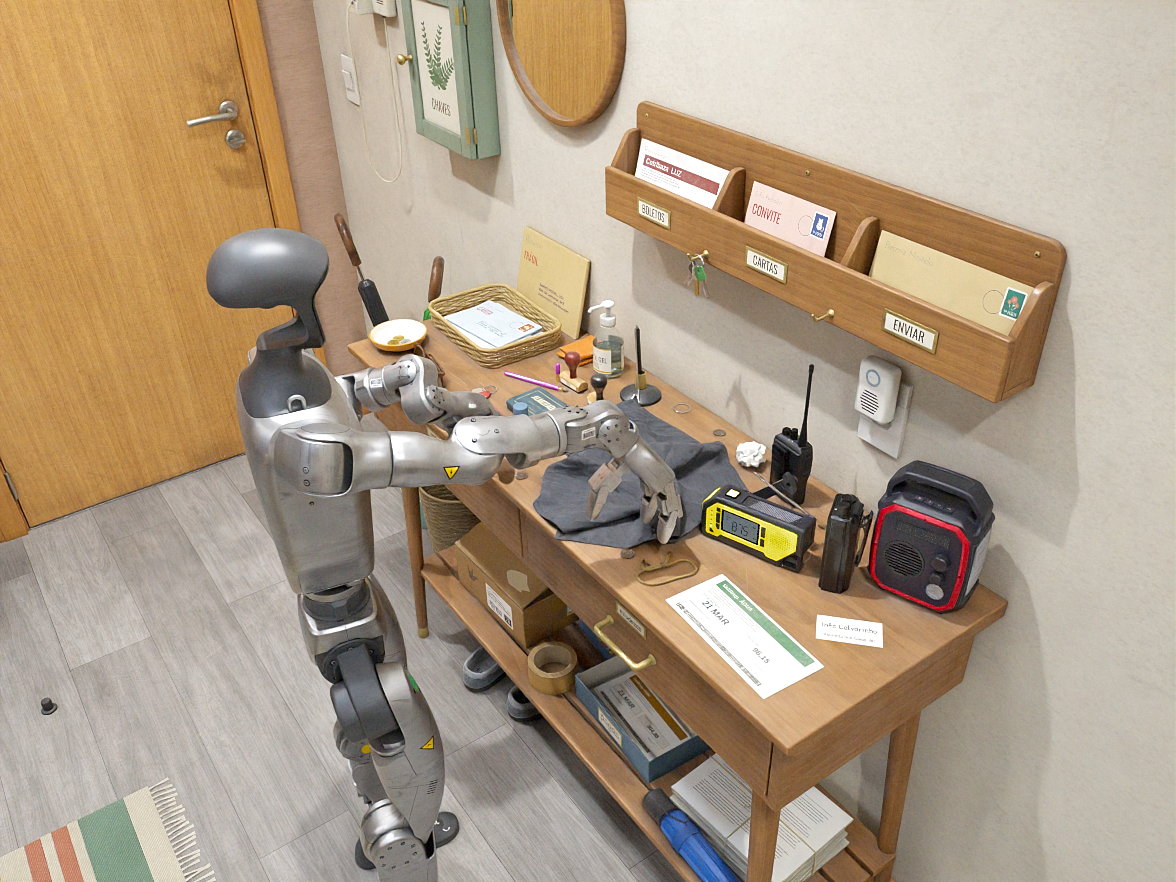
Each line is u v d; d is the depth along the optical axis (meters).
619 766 1.843
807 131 1.374
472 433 1.206
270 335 1.215
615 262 1.874
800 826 1.660
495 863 1.931
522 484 1.606
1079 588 1.260
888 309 1.260
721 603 1.365
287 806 2.048
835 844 1.670
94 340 2.699
